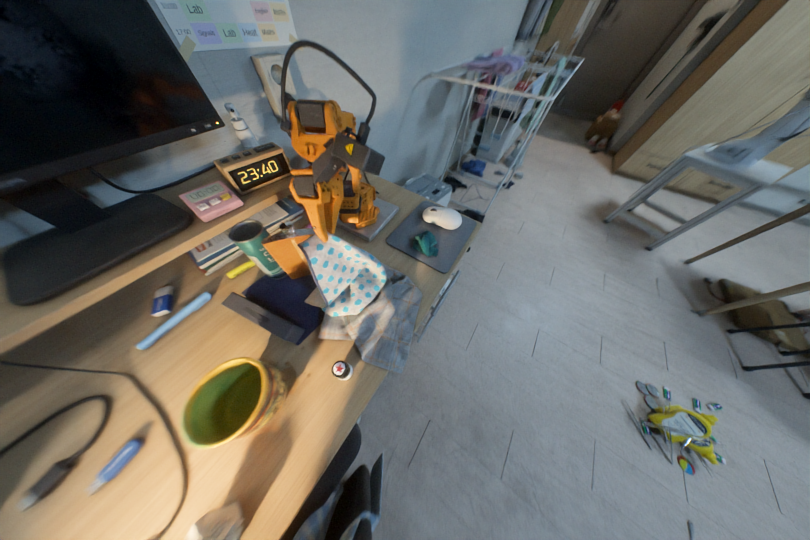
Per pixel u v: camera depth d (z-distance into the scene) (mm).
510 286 1283
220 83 436
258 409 226
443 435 832
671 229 1696
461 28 1044
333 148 197
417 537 672
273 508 238
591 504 734
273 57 461
